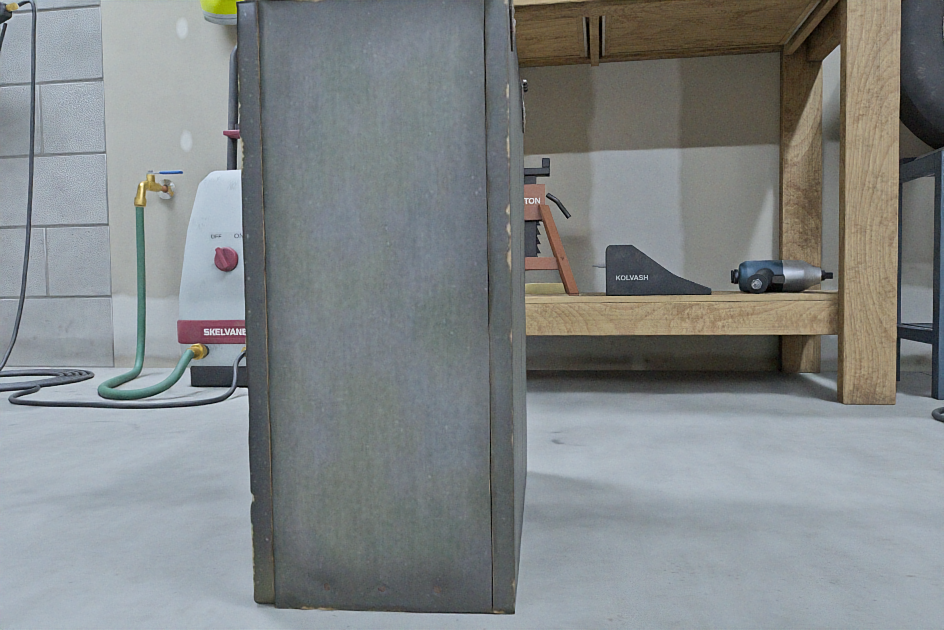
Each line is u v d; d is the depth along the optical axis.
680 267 1.899
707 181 1.878
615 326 1.468
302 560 0.544
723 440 1.089
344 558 0.541
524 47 1.739
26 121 2.173
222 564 0.637
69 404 1.472
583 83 1.915
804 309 1.410
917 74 1.470
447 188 0.521
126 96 2.118
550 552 0.654
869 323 1.358
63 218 2.170
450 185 0.521
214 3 1.933
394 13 0.518
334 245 0.530
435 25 0.516
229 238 1.709
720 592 0.566
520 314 0.719
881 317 1.354
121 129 2.126
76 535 0.717
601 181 1.920
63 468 0.980
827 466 0.933
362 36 0.521
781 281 1.526
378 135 0.524
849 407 1.343
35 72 2.063
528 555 0.647
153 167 2.116
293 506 0.542
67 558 0.657
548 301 1.486
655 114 1.890
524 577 0.600
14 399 1.520
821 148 1.793
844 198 1.357
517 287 0.645
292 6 0.524
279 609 0.548
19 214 2.192
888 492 0.818
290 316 0.536
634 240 1.914
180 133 2.098
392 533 0.537
